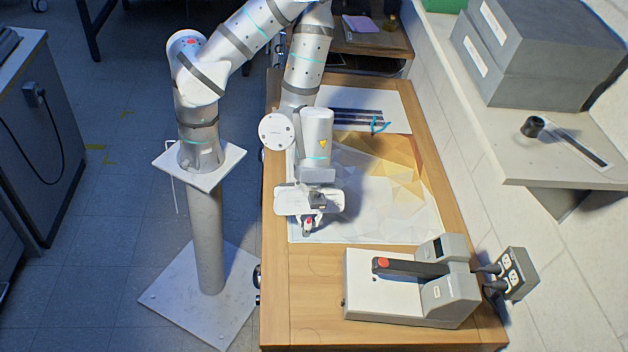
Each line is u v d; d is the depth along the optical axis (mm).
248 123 2899
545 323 976
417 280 1119
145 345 1818
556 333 941
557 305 941
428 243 1116
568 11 841
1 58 1701
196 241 1681
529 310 1033
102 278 1996
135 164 2505
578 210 893
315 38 1082
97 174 2414
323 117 1048
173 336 1860
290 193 1132
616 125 810
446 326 1074
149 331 1860
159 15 3712
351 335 1047
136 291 1975
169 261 2104
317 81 1145
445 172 1506
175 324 1896
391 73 1950
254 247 2228
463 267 1053
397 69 1987
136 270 2047
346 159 1479
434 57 1663
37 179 1909
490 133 780
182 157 1339
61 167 2138
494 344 1098
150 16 3679
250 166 2625
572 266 903
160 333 1861
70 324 1835
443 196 1422
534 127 738
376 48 1843
